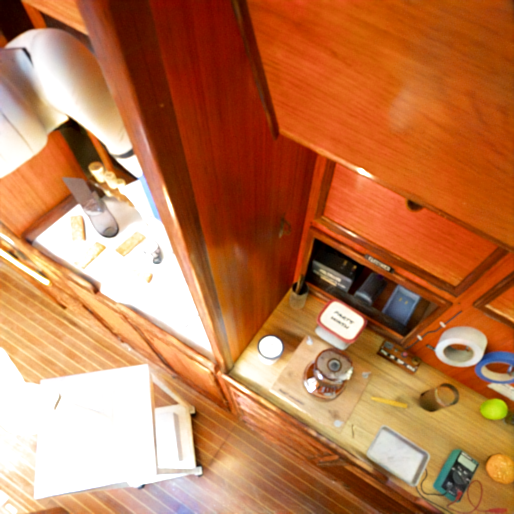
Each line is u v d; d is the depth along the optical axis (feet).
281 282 2.872
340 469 3.591
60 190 3.132
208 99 0.964
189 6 0.757
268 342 2.874
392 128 1.011
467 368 2.837
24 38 0.978
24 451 5.179
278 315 3.185
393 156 1.134
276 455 5.466
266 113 1.248
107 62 0.701
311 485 5.341
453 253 1.936
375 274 3.129
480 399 3.039
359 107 1.005
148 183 1.009
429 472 2.763
